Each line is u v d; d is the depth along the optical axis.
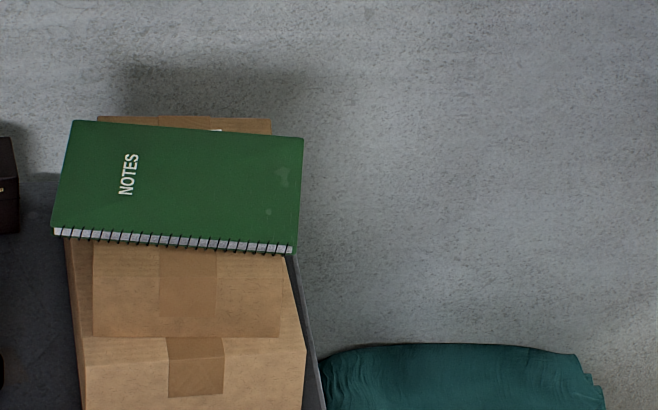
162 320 1.627
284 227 1.637
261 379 1.655
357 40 1.885
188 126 1.752
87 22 1.825
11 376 1.710
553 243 2.103
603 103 1.983
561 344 2.209
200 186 1.670
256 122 1.765
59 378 1.713
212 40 1.860
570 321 2.187
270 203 1.660
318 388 1.729
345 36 1.880
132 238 1.622
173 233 1.620
